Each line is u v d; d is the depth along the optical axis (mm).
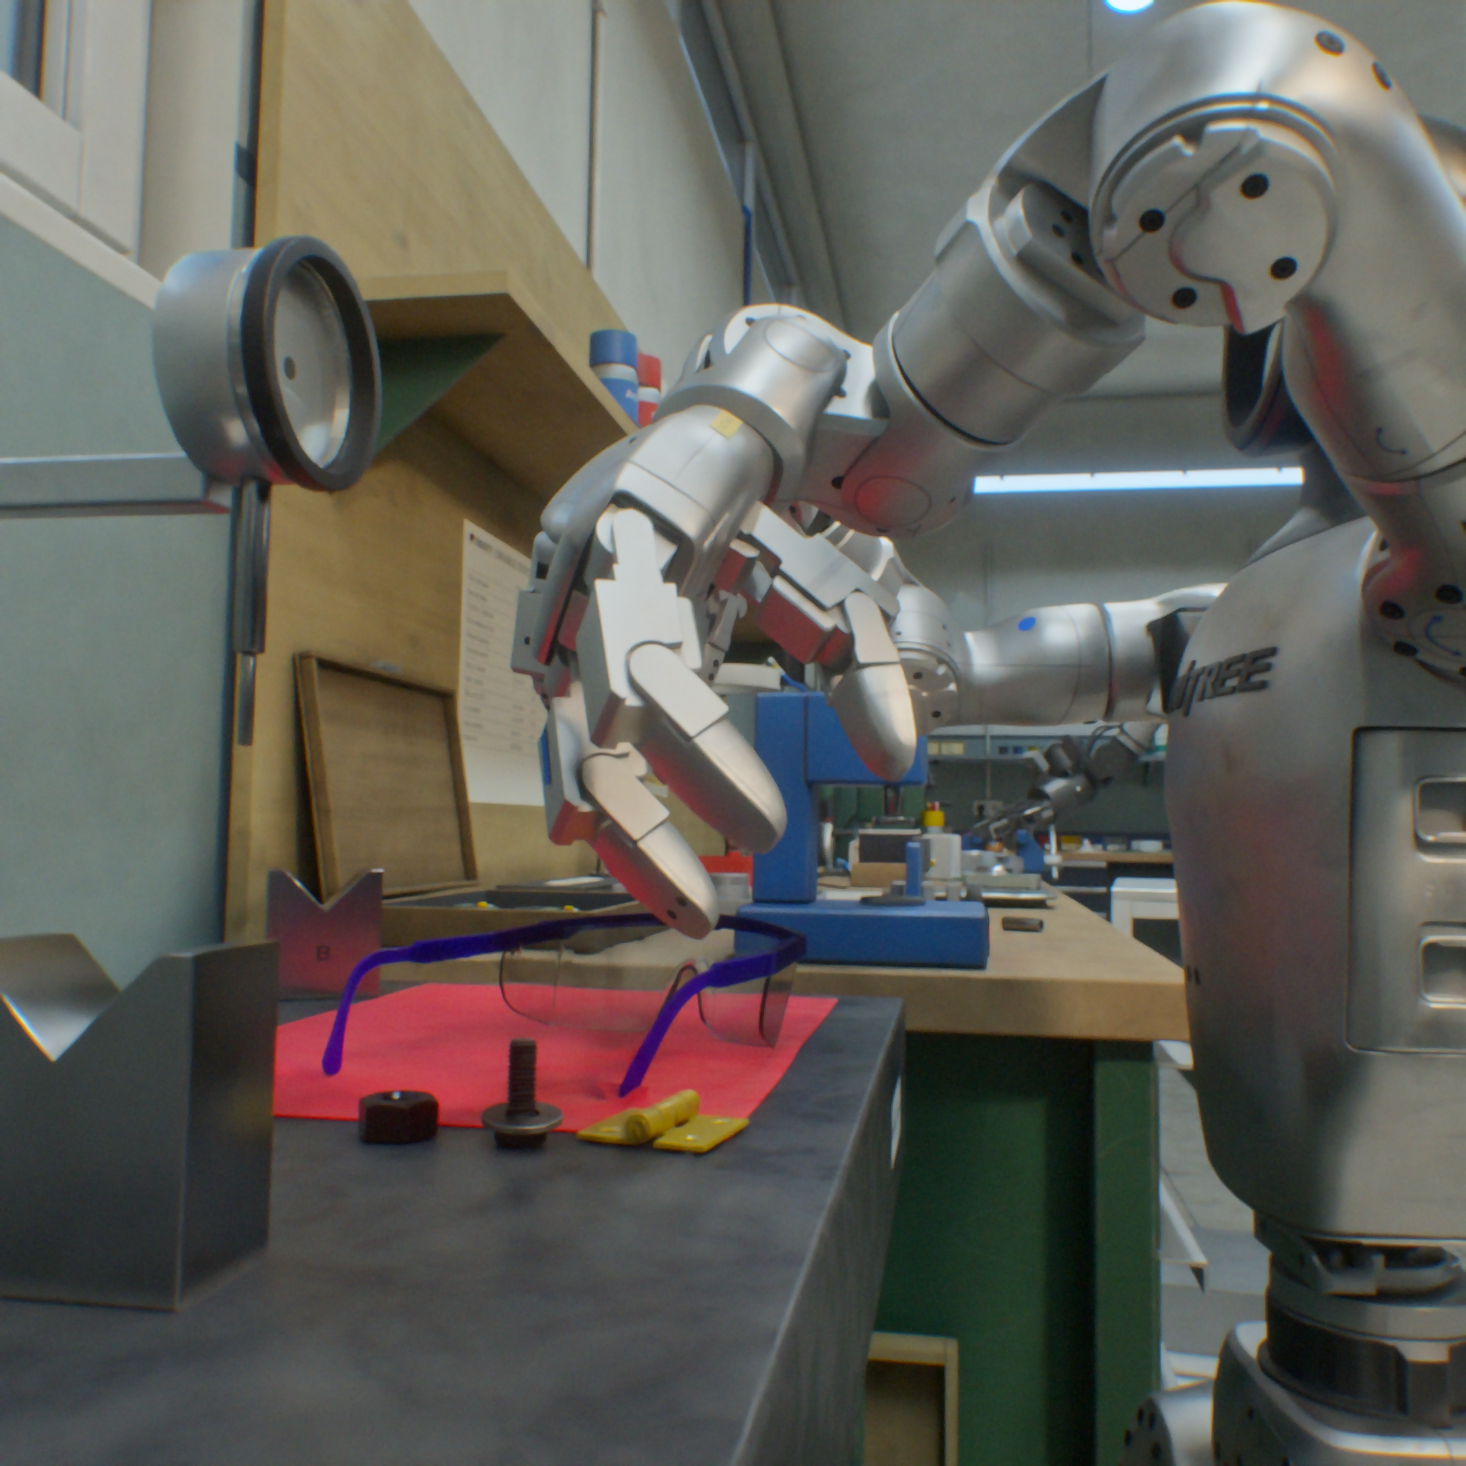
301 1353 240
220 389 318
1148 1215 878
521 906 1301
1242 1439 563
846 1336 373
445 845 1273
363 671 1134
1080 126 388
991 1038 942
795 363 427
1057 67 4147
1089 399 7298
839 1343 352
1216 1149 596
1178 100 332
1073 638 710
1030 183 396
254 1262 287
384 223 1206
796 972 909
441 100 1337
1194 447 7185
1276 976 521
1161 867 6966
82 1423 211
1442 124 565
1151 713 723
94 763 861
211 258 327
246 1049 283
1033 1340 922
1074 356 390
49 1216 265
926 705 702
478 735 1443
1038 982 881
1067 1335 919
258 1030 288
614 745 344
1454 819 500
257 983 288
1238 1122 561
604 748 345
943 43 4030
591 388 1226
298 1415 215
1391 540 436
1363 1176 504
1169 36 354
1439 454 393
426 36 1299
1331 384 388
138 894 907
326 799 1029
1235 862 545
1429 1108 490
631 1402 222
